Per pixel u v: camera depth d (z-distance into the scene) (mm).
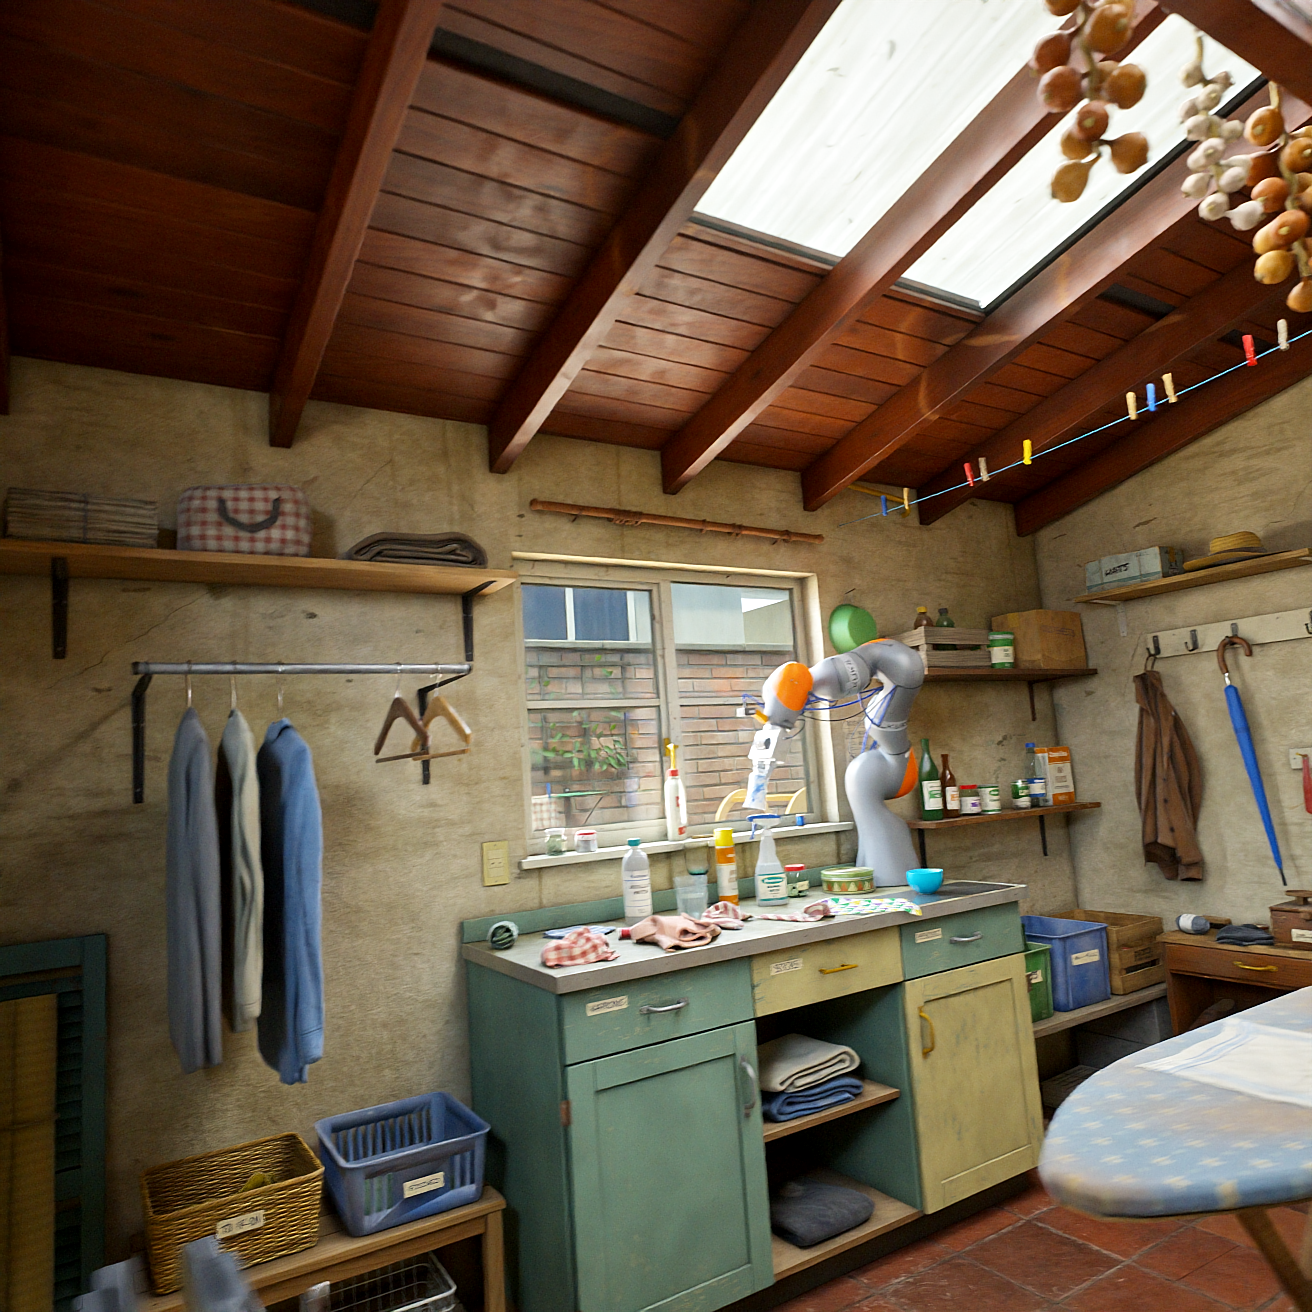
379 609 2499
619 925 2597
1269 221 2522
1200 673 3468
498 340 2397
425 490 2616
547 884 2643
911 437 3002
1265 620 3261
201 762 1740
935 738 3568
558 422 2800
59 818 2056
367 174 1686
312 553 2427
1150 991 3388
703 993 2196
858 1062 2526
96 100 1610
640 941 2313
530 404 2484
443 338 2351
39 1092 1832
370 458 2545
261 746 2144
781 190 2190
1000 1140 2655
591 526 2888
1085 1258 2387
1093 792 3829
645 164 1956
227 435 2356
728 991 2234
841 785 3282
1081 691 3879
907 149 2148
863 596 3471
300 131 1737
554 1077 2015
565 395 2677
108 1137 2021
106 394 2224
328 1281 1860
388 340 2320
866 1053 2646
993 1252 2445
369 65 1593
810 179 2183
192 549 2098
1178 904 3530
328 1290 2098
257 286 2075
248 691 2297
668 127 1896
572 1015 2015
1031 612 3652
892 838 3042
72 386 2188
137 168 1750
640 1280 2019
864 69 1927
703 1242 2112
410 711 2095
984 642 3444
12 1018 1835
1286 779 3218
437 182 1901
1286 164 1726
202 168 1773
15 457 2108
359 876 2375
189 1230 1774
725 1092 2198
